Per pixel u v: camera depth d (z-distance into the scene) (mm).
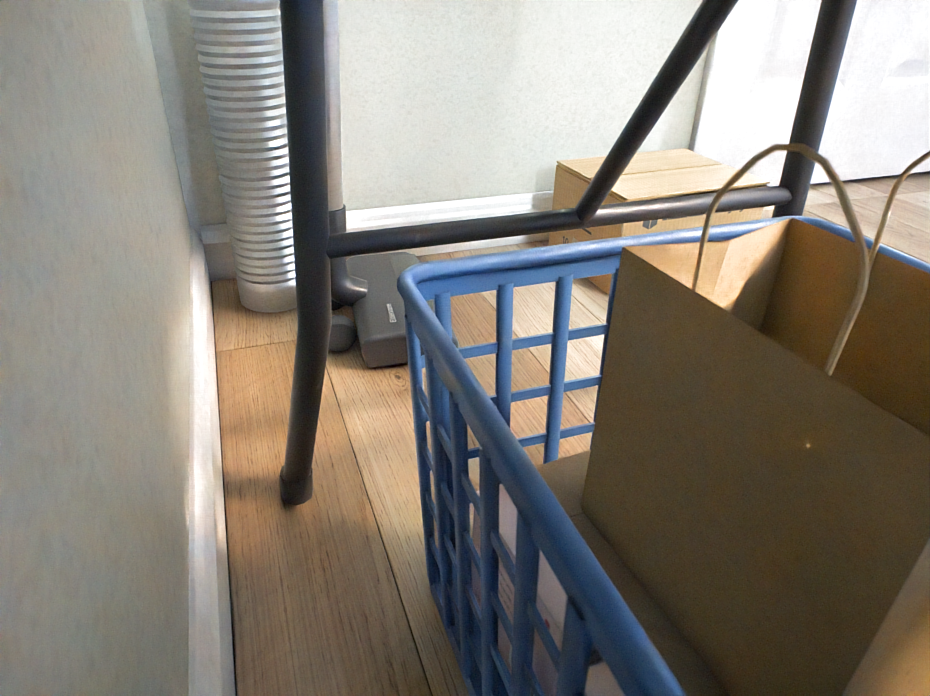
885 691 303
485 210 1098
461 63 975
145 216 510
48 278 234
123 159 449
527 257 426
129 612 267
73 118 317
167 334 522
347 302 851
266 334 865
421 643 483
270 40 758
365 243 458
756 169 1367
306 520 585
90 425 256
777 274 397
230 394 748
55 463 208
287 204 860
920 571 233
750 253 368
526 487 242
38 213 235
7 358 183
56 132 280
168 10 822
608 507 401
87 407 256
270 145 808
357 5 890
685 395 314
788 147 232
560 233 1082
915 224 1262
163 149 752
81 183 310
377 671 464
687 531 333
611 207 516
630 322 344
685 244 344
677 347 312
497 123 1040
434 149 1027
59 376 227
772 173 1386
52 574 190
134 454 326
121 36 548
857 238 217
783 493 268
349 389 760
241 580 529
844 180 1504
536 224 496
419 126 1001
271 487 620
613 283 466
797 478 260
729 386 285
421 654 476
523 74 1014
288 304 920
